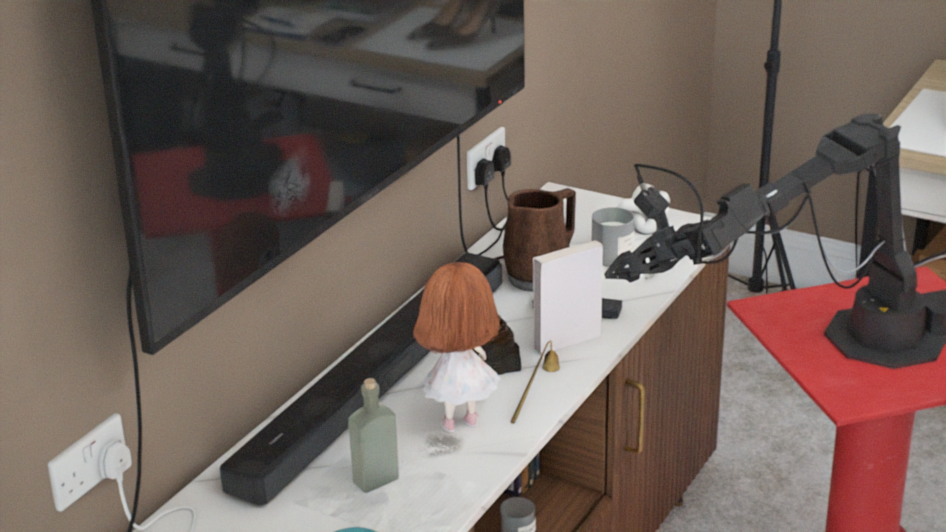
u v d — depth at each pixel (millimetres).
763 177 3926
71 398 2205
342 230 2748
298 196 2384
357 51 2441
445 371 2509
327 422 2505
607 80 3645
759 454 3708
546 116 3392
